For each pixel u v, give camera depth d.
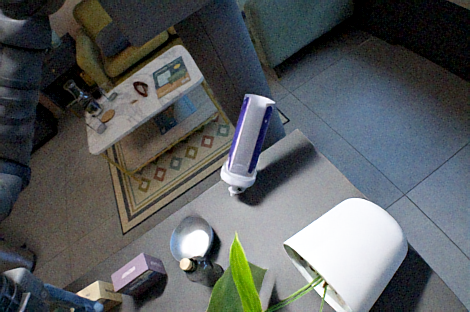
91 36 2.225
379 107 1.407
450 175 1.091
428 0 1.167
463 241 0.945
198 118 1.683
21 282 0.293
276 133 0.855
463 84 1.279
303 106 1.608
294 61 1.851
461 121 1.189
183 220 0.497
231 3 0.539
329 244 0.295
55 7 0.428
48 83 2.214
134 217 1.639
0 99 0.416
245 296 0.276
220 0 0.512
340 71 1.645
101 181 1.951
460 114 1.208
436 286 0.322
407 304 0.325
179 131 1.685
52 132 2.594
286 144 0.535
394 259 0.291
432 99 1.309
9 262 1.589
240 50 0.604
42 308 0.288
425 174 1.138
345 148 1.359
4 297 0.258
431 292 0.321
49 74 2.172
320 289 0.375
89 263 1.586
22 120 0.453
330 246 0.293
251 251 0.447
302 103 1.623
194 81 1.431
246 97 0.420
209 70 0.631
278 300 0.391
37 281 0.316
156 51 2.093
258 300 0.232
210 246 0.454
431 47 1.332
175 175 1.696
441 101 1.283
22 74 0.423
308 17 1.510
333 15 1.570
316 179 0.472
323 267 0.279
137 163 1.674
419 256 0.349
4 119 0.431
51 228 1.897
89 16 2.102
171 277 0.475
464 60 1.186
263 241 0.448
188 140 1.823
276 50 1.568
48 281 1.635
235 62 0.615
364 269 0.277
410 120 1.299
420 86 1.375
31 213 2.097
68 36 2.255
